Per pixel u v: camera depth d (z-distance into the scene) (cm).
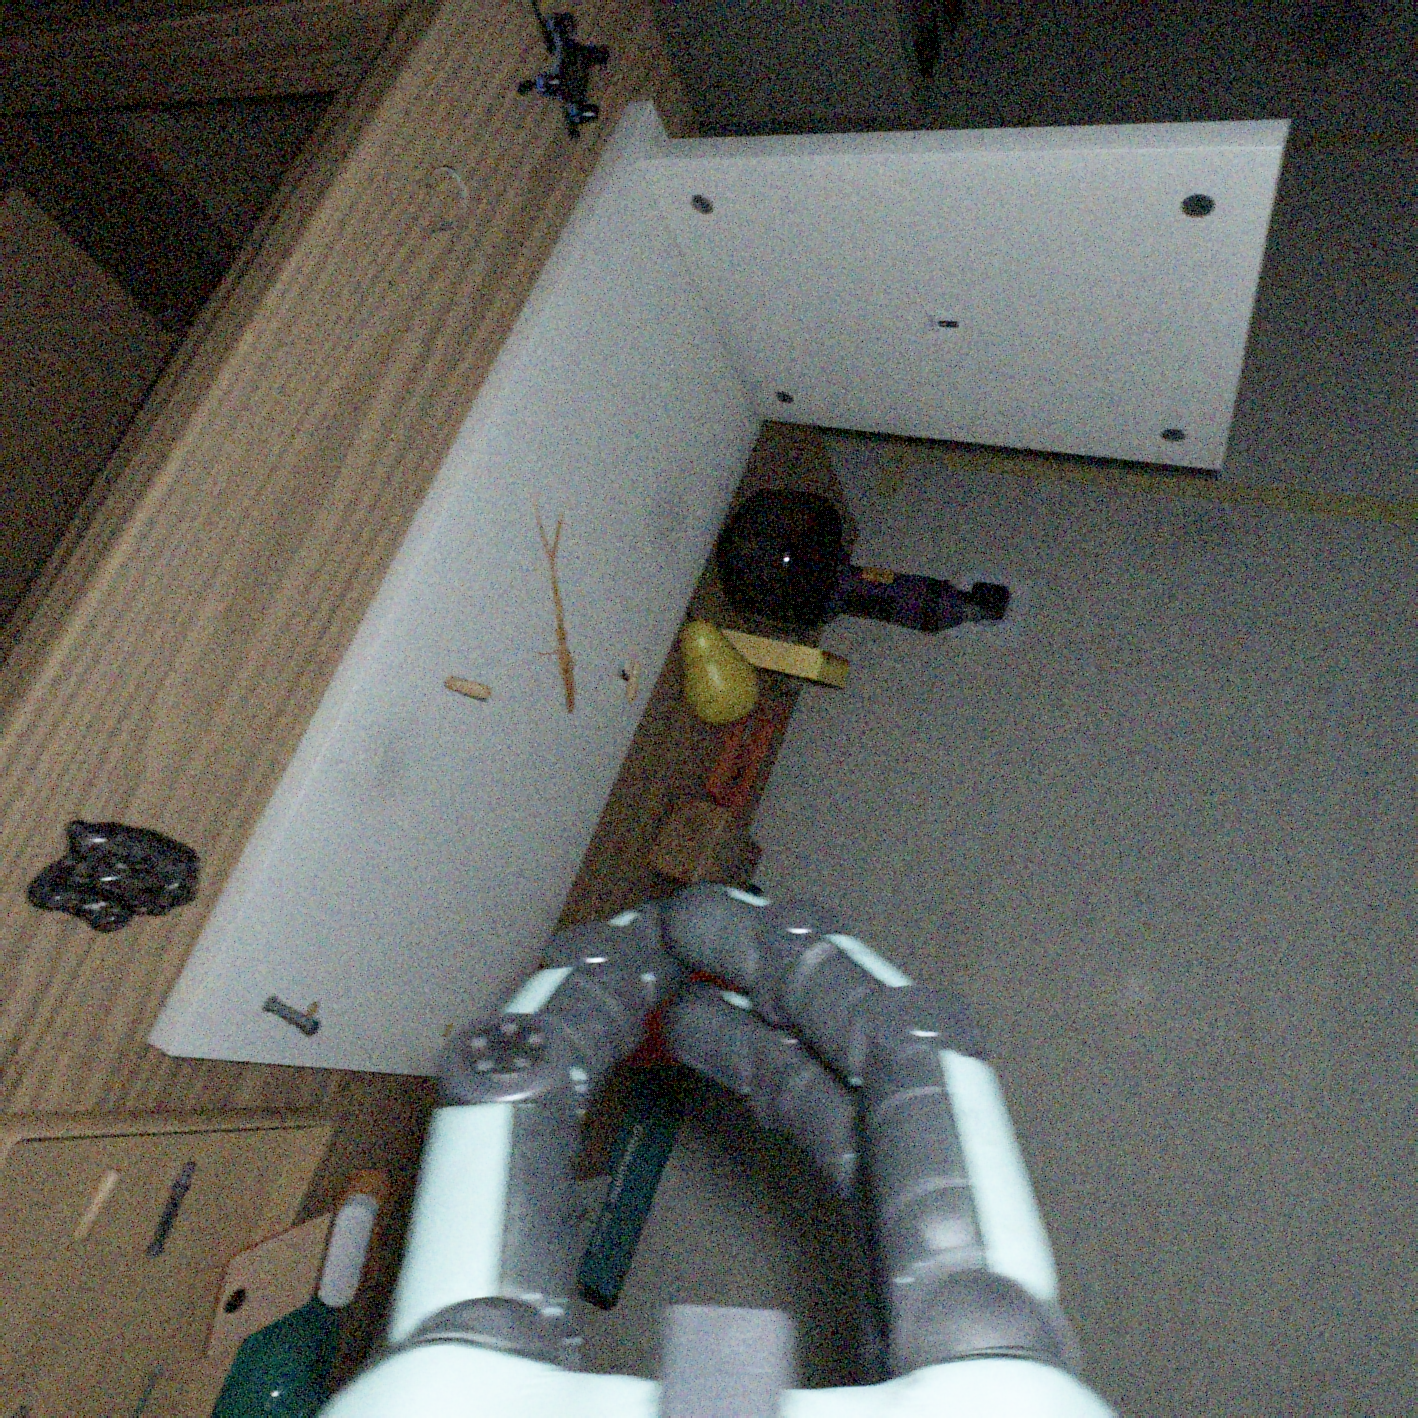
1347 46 123.0
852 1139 20.7
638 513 70.3
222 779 46.8
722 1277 92.5
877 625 113.8
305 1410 55.8
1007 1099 90.3
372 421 50.0
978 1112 17.0
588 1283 89.4
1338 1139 81.0
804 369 74.7
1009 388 68.1
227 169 117.4
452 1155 17.6
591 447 63.7
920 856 101.7
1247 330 56.0
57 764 39.8
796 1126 21.9
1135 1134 85.9
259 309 43.7
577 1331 15.6
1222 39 130.4
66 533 50.4
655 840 86.7
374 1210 57.7
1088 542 109.0
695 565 79.4
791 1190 93.5
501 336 56.8
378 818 54.0
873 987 20.2
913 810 103.8
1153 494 108.6
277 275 44.2
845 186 57.0
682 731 87.6
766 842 108.0
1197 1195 82.8
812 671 85.1
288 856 49.0
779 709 106.6
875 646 112.8
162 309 114.3
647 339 66.6
